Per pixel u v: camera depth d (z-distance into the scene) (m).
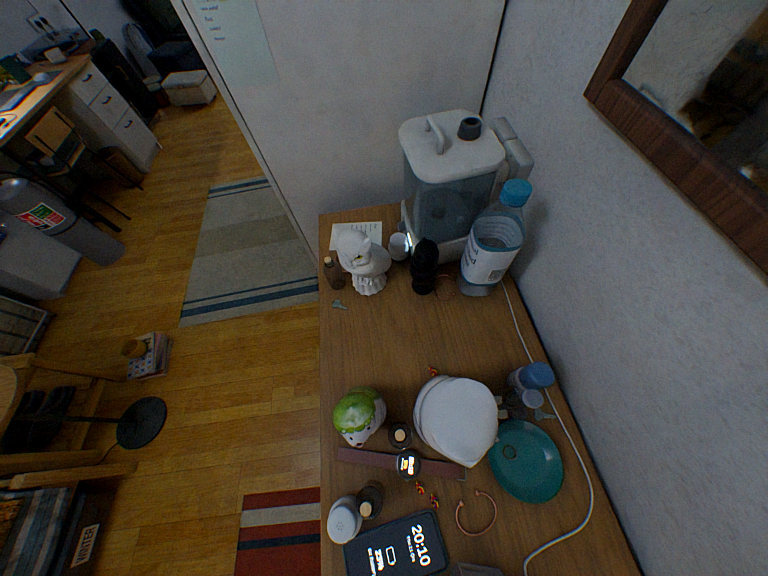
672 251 0.280
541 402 0.323
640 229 0.310
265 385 1.373
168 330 1.581
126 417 1.331
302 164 0.716
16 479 0.862
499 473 0.417
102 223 2.113
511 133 0.533
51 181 1.638
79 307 1.719
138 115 2.592
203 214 2.065
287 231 1.895
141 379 1.426
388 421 0.475
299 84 0.556
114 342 1.570
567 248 0.436
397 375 0.513
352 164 0.735
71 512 1.020
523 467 0.423
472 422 0.293
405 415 0.477
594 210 0.371
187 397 1.375
